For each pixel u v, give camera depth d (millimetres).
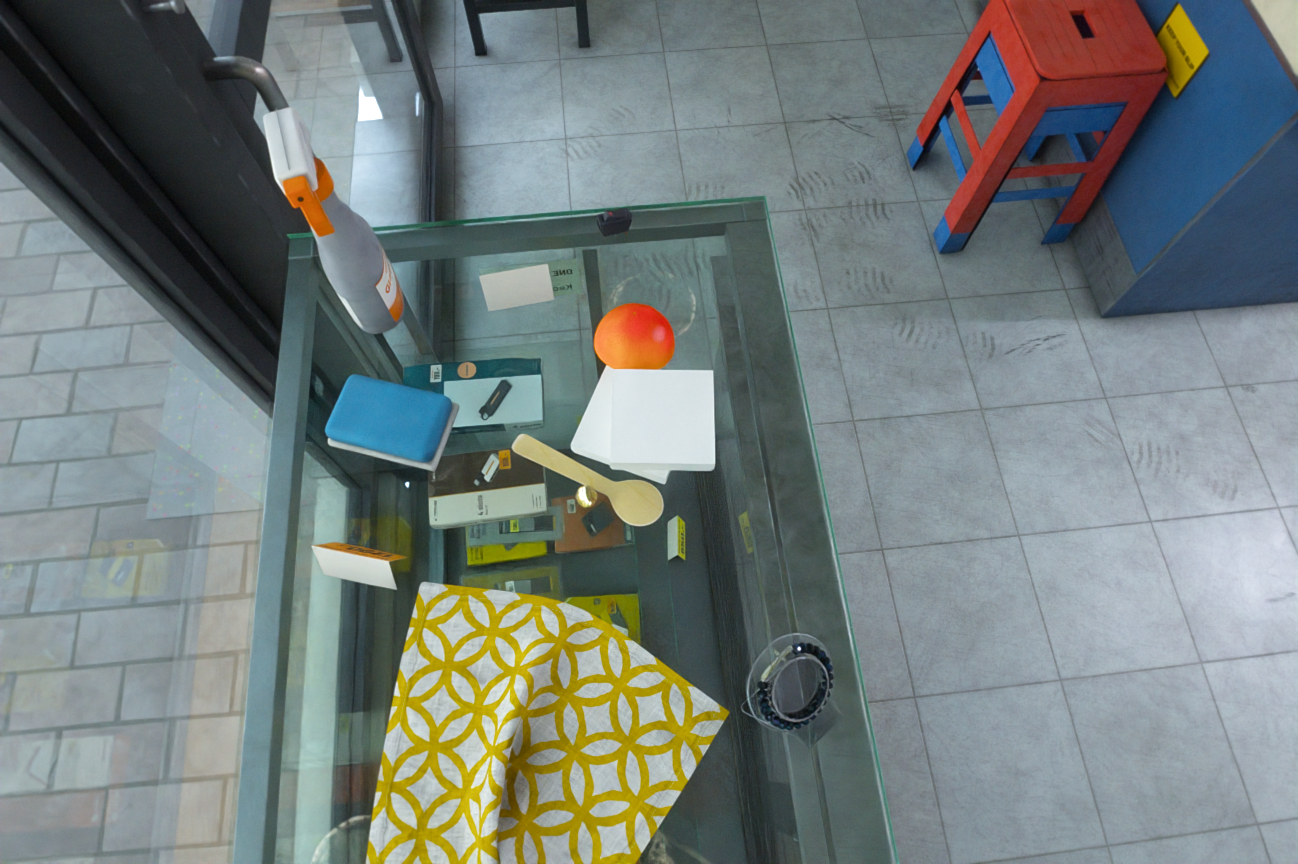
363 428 674
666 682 616
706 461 652
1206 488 1688
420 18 2257
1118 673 1532
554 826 575
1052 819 1428
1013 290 1892
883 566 1619
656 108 2124
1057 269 1917
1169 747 1477
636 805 581
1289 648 1551
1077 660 1543
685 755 595
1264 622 1572
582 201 1996
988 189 1735
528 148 2066
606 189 2011
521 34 2239
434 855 567
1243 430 1744
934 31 2249
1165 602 1588
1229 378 1797
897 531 1649
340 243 643
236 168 811
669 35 2238
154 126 746
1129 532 1648
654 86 2157
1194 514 1664
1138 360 1815
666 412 670
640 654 625
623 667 621
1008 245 1945
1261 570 1615
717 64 2192
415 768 591
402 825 575
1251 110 1368
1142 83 1509
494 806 552
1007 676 1530
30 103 660
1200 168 1502
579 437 681
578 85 2158
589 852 569
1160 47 1506
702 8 2283
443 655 625
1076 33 1518
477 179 2024
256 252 935
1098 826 1423
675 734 601
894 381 1791
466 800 581
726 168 2040
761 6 2288
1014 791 1447
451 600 642
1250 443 1731
